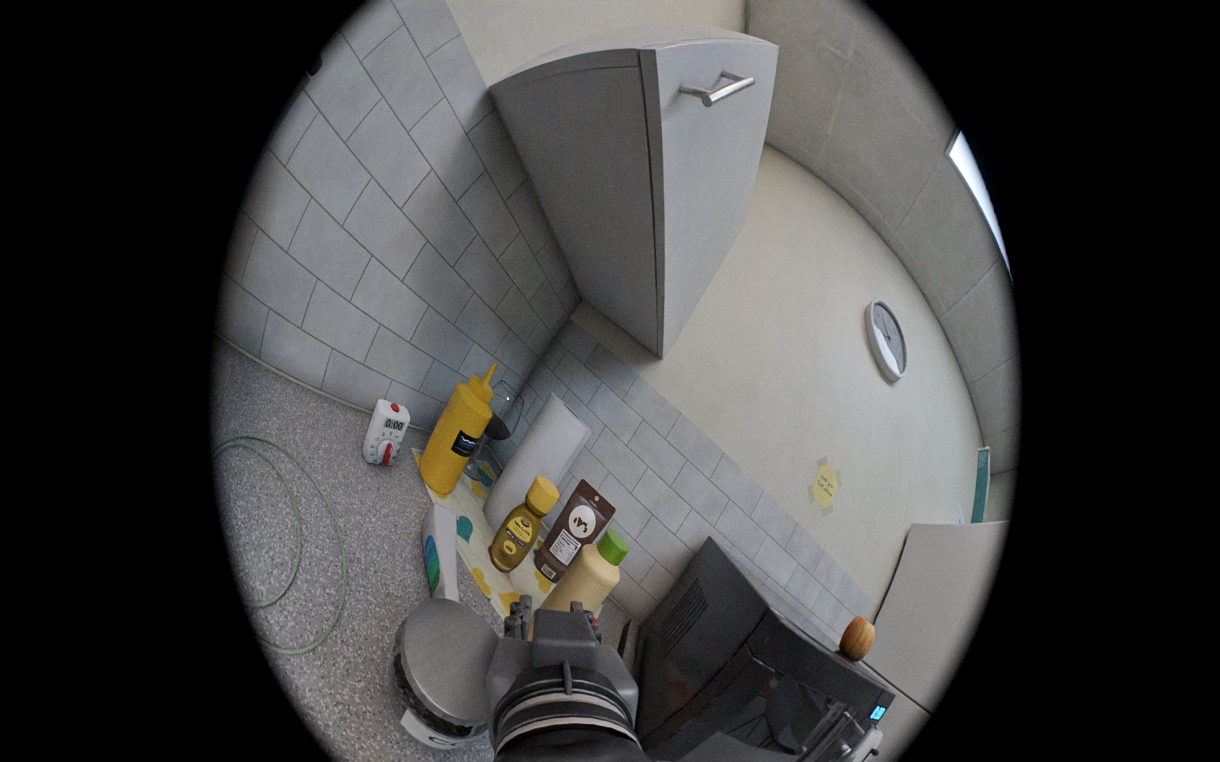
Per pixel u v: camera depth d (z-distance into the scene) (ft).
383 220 0.623
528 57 0.626
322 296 0.458
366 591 0.381
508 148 0.980
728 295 2.207
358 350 0.784
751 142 1.149
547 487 1.227
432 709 0.177
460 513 1.249
